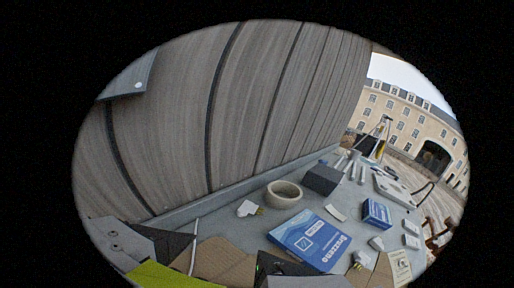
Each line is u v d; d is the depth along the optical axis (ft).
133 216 0.403
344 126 3.206
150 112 0.280
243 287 0.402
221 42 0.207
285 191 1.250
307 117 1.176
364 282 0.414
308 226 0.826
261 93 0.589
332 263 0.546
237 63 0.351
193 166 0.594
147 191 0.438
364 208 1.182
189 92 0.336
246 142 0.789
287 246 0.648
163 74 0.204
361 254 0.624
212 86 0.393
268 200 1.045
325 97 1.177
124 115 0.206
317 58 0.601
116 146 0.248
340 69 0.960
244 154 0.852
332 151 3.200
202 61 0.254
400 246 0.702
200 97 0.386
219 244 0.640
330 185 1.228
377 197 1.514
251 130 0.749
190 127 0.453
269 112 0.770
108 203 0.267
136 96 0.196
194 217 0.747
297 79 0.680
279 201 0.977
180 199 0.637
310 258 0.579
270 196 1.007
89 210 0.170
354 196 1.430
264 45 0.316
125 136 0.254
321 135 1.923
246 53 0.321
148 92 0.220
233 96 0.491
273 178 1.368
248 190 1.109
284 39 0.317
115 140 0.234
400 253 0.608
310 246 0.666
